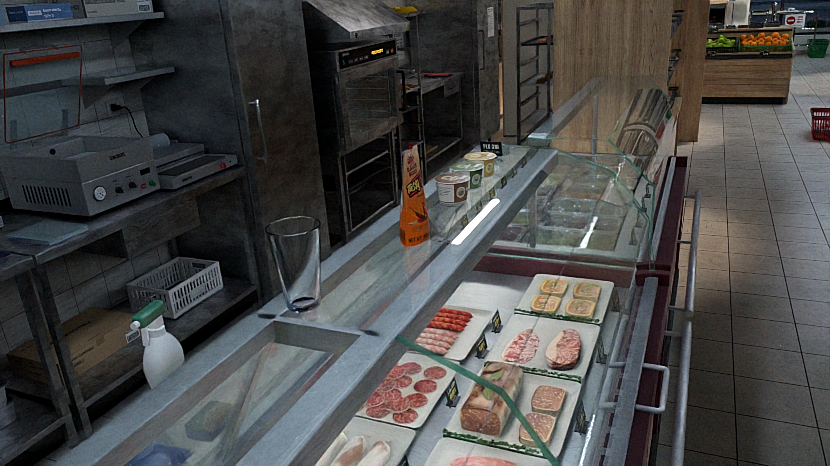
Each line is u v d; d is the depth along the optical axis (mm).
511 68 7524
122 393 3156
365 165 5118
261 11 3500
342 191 4390
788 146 6610
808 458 2449
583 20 3357
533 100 7553
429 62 6880
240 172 3517
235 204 3705
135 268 3775
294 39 3801
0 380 2579
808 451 2484
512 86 7593
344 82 4134
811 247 4248
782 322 3386
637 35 3281
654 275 2060
